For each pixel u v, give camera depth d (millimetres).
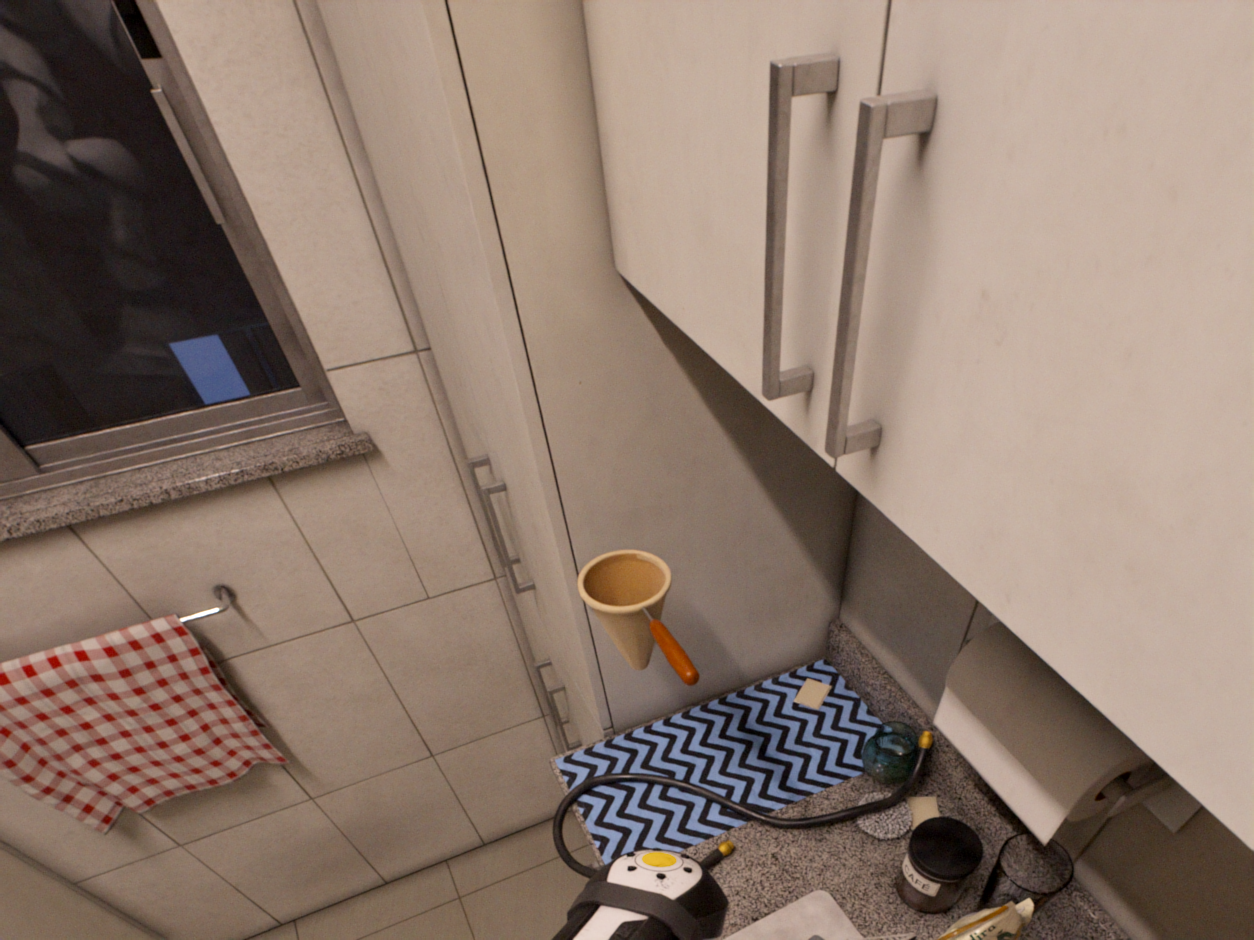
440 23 479
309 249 939
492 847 2053
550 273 614
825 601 1099
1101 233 251
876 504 430
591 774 1058
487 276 599
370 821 1778
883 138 289
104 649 1141
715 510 877
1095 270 258
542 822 2102
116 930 1584
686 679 667
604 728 1087
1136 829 760
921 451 377
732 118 405
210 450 1093
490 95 515
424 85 537
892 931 917
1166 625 290
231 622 1256
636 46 461
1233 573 258
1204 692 287
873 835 988
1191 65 209
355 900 1959
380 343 1050
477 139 534
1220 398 238
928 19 276
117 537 1083
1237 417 236
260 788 1551
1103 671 328
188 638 1188
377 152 819
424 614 1416
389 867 1941
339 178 902
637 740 1093
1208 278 227
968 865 843
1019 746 705
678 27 415
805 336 426
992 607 376
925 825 875
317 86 836
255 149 851
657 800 1031
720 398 770
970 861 846
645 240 558
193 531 1123
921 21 279
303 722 1475
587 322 655
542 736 1830
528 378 669
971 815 995
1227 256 220
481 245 578
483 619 1487
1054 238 267
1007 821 926
